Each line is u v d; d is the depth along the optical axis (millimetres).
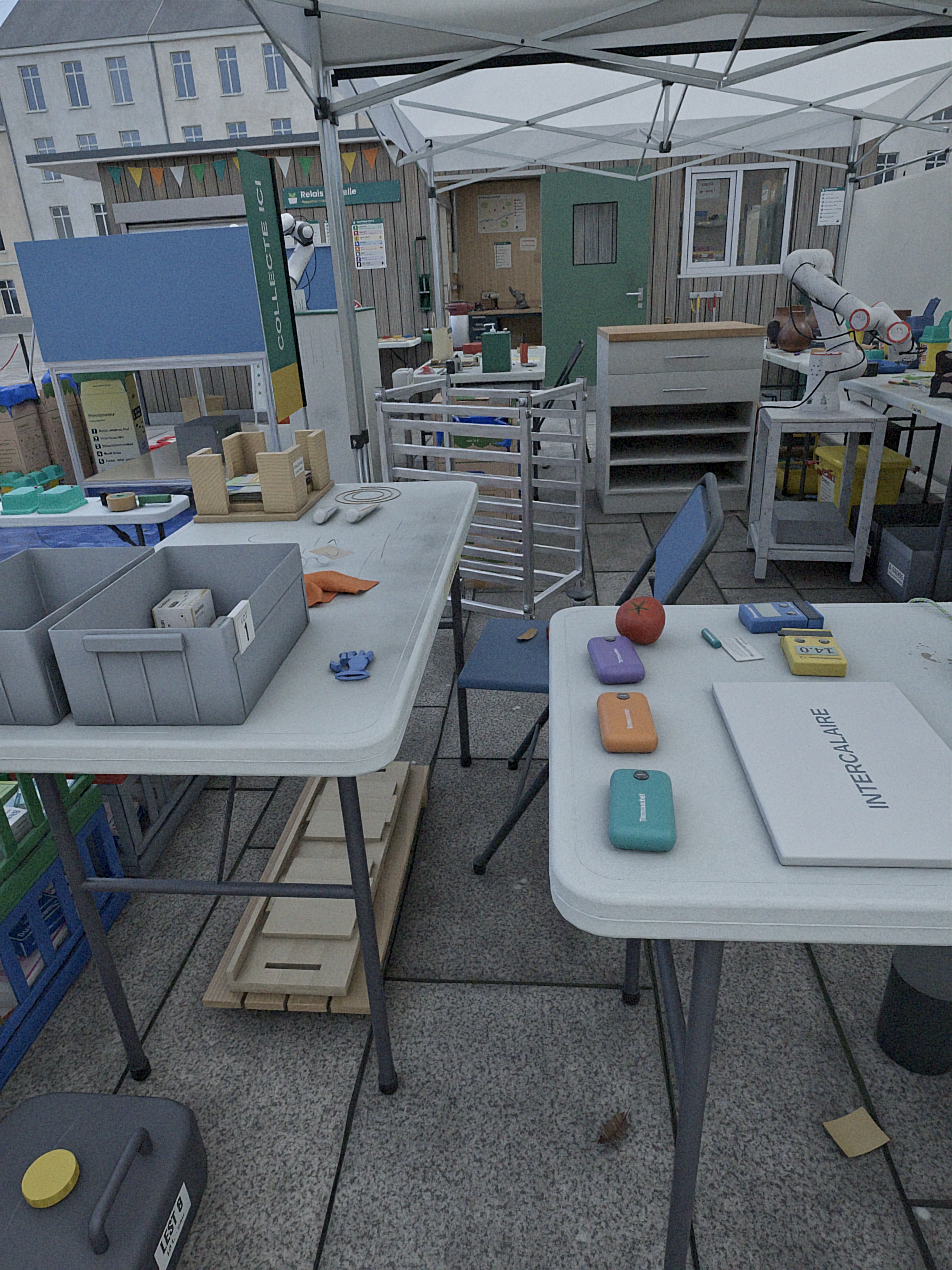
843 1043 1305
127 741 863
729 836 668
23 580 1132
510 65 2861
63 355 4364
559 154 5538
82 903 1142
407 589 1253
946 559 2857
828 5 2721
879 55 4433
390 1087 1247
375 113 3994
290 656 1042
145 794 1767
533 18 2807
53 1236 952
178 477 4609
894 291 4873
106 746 863
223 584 1134
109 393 5399
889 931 598
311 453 1814
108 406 5431
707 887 614
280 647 1012
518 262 9898
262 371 4305
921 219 4507
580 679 943
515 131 5530
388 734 859
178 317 4216
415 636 1083
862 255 5405
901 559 2954
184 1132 1081
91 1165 1027
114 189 7316
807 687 874
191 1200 1076
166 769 868
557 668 973
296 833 1710
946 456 4261
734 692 872
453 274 9656
